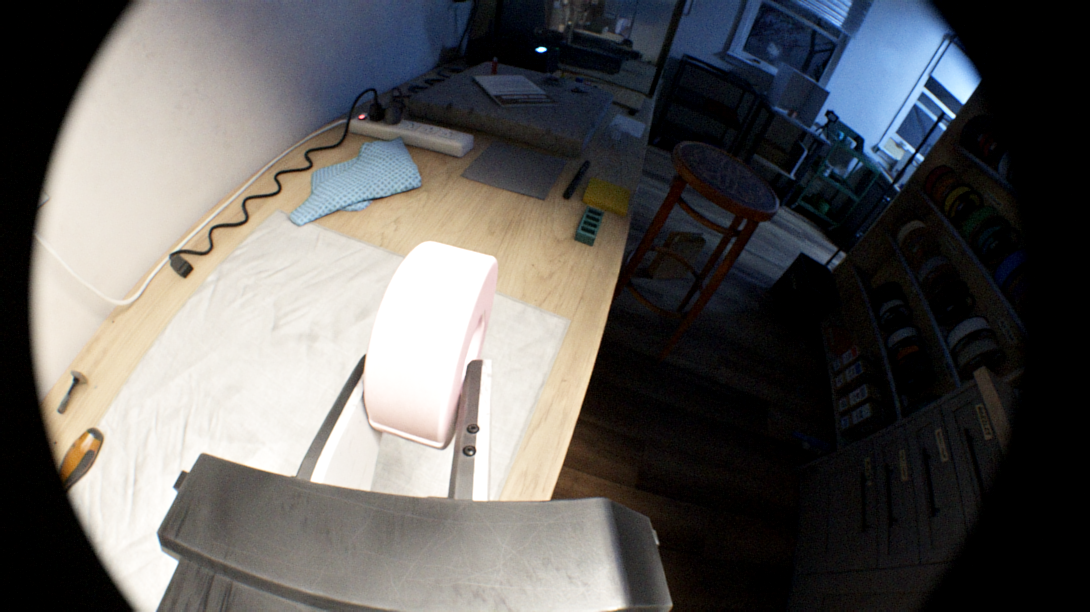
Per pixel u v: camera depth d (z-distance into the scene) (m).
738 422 1.214
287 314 0.349
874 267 1.355
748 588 0.800
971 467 0.356
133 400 0.230
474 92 0.700
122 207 0.270
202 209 0.429
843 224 2.480
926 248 0.901
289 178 0.503
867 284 1.342
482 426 0.087
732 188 0.806
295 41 0.450
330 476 0.068
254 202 0.456
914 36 1.131
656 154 2.507
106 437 0.191
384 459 0.280
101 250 0.252
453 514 0.053
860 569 0.532
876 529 0.558
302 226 0.436
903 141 1.761
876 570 0.479
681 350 1.392
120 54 0.175
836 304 1.360
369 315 0.369
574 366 0.372
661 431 1.160
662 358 1.292
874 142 1.929
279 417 0.279
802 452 1.148
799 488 1.045
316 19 0.462
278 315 0.346
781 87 1.878
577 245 0.489
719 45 2.072
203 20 0.260
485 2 0.984
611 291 0.446
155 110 0.264
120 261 0.289
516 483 0.289
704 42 2.107
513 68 0.865
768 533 0.930
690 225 1.968
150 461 0.202
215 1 0.258
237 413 0.267
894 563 0.438
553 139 0.624
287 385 0.301
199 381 0.273
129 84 0.207
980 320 0.563
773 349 1.477
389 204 0.488
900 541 0.461
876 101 1.683
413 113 0.672
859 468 0.750
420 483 0.274
